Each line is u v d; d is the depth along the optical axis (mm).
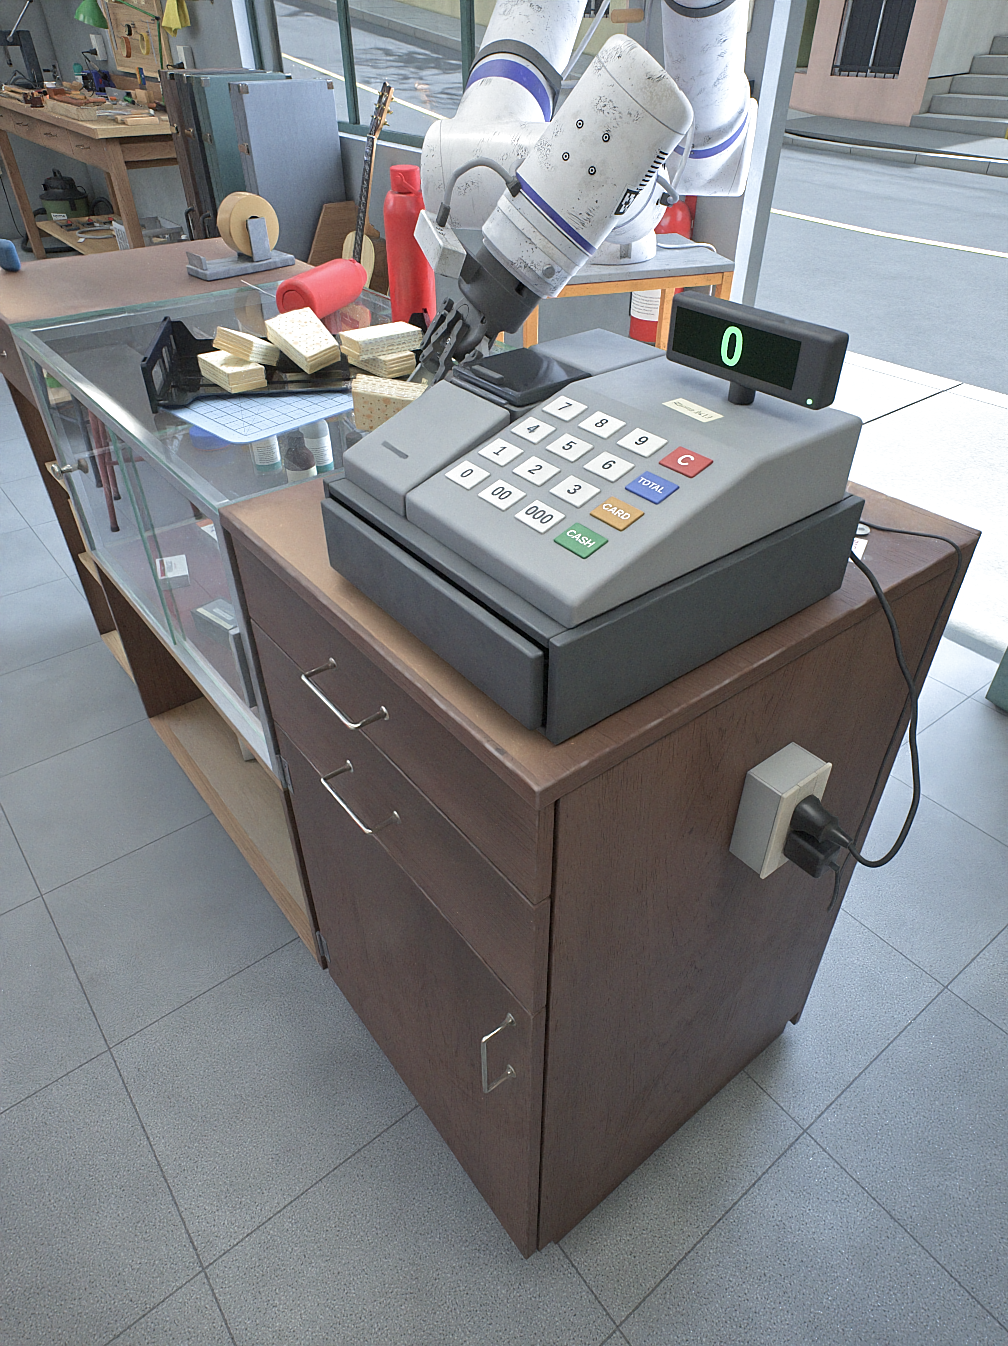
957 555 873
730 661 721
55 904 1689
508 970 798
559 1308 1171
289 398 1194
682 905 886
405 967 1076
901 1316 1168
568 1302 1176
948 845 1800
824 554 748
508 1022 835
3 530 2873
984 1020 1496
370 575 749
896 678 951
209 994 1534
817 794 842
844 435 688
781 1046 1456
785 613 757
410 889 939
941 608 892
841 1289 1190
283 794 1217
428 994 1040
